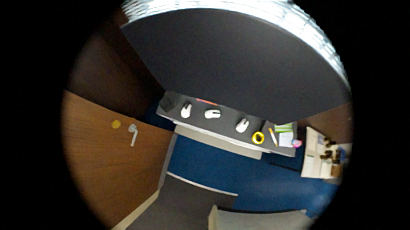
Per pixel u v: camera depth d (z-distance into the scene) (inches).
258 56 7.20
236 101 17.88
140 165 25.65
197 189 49.37
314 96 7.20
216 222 30.28
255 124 22.85
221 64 10.22
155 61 12.46
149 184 32.65
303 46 3.64
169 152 50.79
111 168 13.59
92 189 7.19
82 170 6.08
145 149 27.66
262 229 24.33
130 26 5.44
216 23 5.31
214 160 54.24
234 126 22.80
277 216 33.74
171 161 54.12
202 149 56.09
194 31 6.57
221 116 23.52
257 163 52.89
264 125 21.24
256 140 21.76
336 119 15.04
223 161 53.97
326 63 3.14
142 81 48.22
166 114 23.87
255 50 6.71
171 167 53.10
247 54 7.54
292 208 39.24
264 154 54.25
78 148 5.95
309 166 24.34
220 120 23.25
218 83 14.30
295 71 6.34
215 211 39.57
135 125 20.73
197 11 4.40
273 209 41.84
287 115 14.62
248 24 4.53
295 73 6.54
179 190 49.04
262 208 43.23
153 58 11.74
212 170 52.62
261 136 21.57
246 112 21.00
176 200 46.94
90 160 8.24
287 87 8.93
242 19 4.29
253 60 7.94
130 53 23.78
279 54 5.80
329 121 18.65
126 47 20.35
